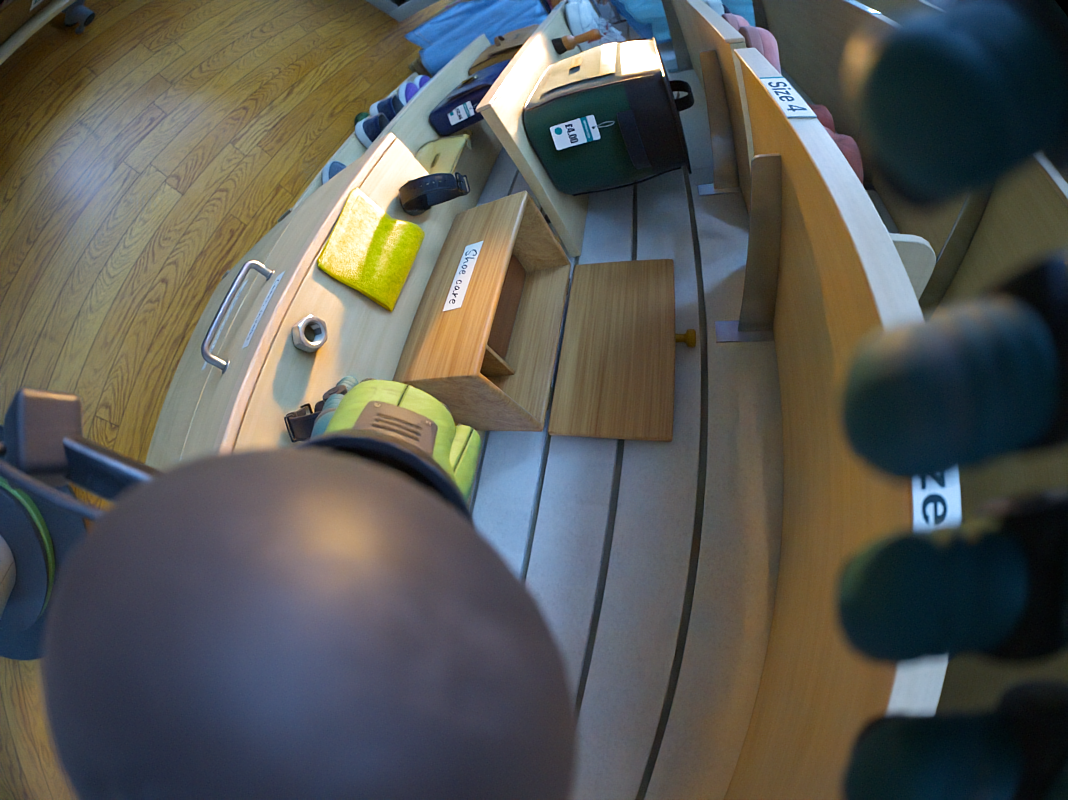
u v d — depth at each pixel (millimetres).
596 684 348
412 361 385
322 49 840
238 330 338
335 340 325
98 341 475
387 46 1101
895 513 89
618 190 617
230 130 670
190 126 553
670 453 412
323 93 915
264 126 765
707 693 293
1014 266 105
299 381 293
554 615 403
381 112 803
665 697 319
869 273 102
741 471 366
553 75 420
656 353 439
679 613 342
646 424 413
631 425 419
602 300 496
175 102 477
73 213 335
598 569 401
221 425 243
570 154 438
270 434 268
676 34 616
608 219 598
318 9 742
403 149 376
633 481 421
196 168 618
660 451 419
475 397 383
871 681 74
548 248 504
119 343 528
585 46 656
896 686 56
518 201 414
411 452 87
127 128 384
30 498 286
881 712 56
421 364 375
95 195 377
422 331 397
